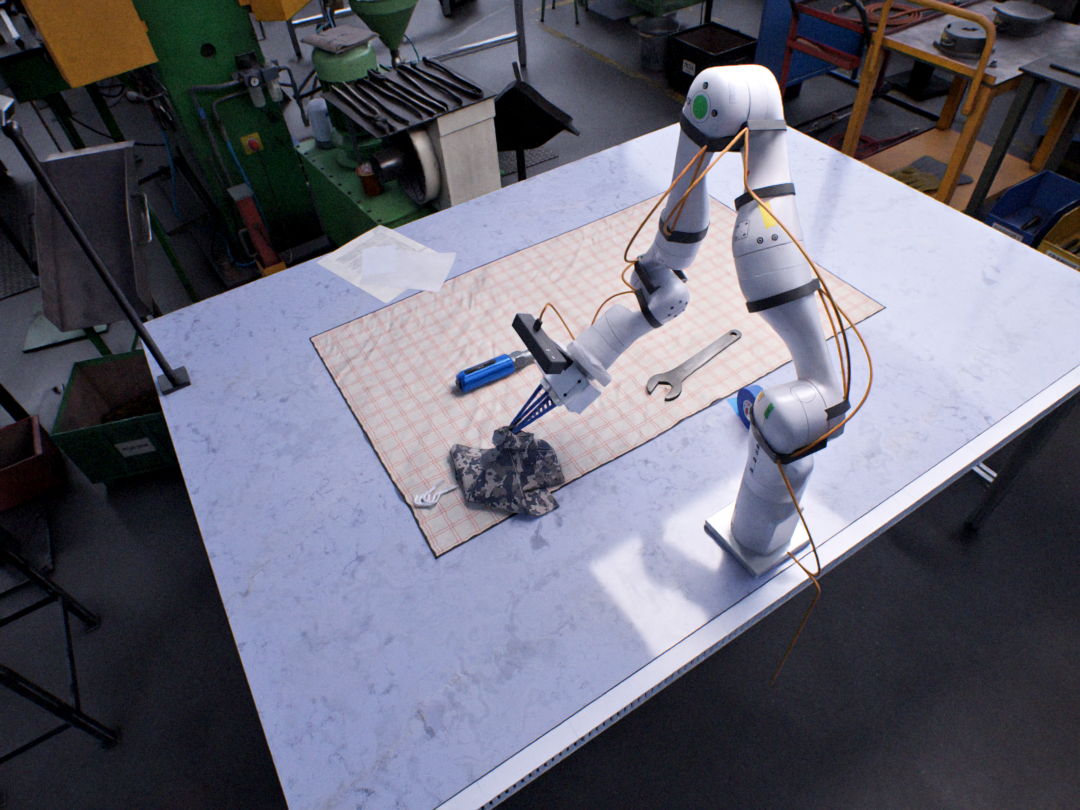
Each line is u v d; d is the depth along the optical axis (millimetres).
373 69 2225
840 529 1140
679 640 1029
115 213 2382
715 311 1530
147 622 2045
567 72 4580
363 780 923
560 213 1837
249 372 1485
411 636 1058
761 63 3724
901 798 1620
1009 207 2806
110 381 2508
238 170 2948
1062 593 1938
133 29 2318
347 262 1740
